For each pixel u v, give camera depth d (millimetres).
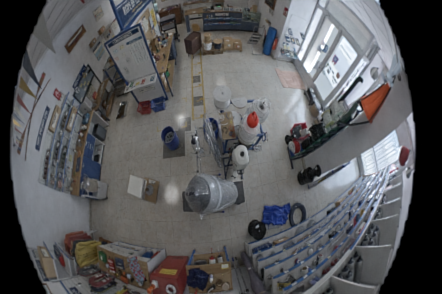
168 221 2477
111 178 2748
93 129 2773
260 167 2842
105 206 2485
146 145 3049
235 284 1538
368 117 627
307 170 2401
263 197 2621
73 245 886
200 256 2009
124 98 3636
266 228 2308
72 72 1660
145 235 2342
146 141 3086
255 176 2778
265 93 3555
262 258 1534
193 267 1540
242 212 2535
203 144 3039
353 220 1005
